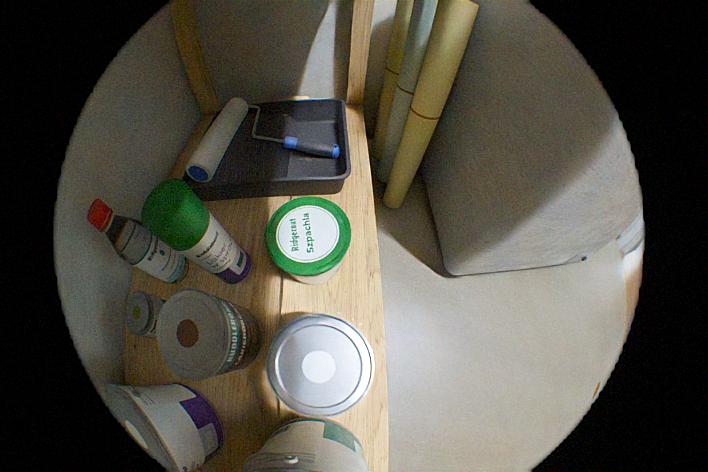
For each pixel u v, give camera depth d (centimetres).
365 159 46.9
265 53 44.9
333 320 20.4
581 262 57.1
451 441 33.6
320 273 26.0
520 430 32.0
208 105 51.8
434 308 49.1
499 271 48.9
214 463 17.8
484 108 30.2
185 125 47.8
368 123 70.1
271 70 50.2
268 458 12.8
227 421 22.7
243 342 22.6
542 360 41.7
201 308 19.9
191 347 17.8
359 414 25.3
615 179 13.2
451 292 51.0
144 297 23.2
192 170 32.6
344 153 39.8
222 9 28.5
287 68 50.3
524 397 37.2
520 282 52.8
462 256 41.7
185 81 41.7
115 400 9.0
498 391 39.0
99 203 14.2
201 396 23.3
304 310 32.0
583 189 16.8
